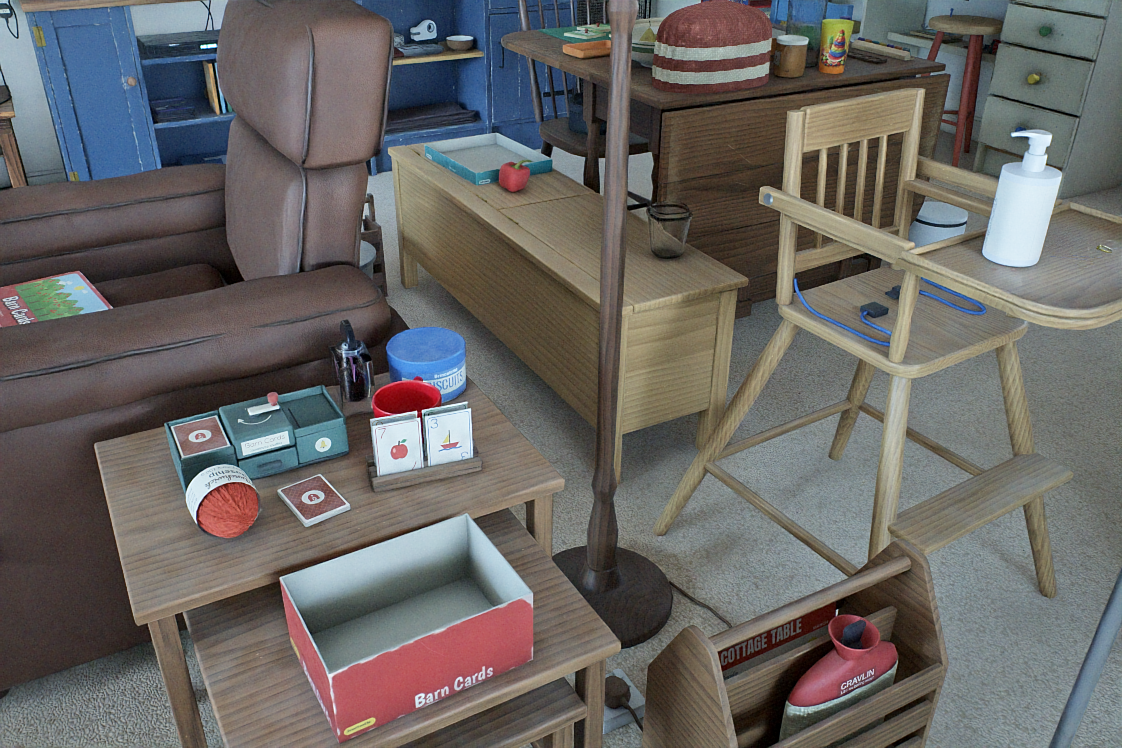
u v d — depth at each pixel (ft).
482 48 13.605
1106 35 11.832
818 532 6.724
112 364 4.706
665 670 4.315
